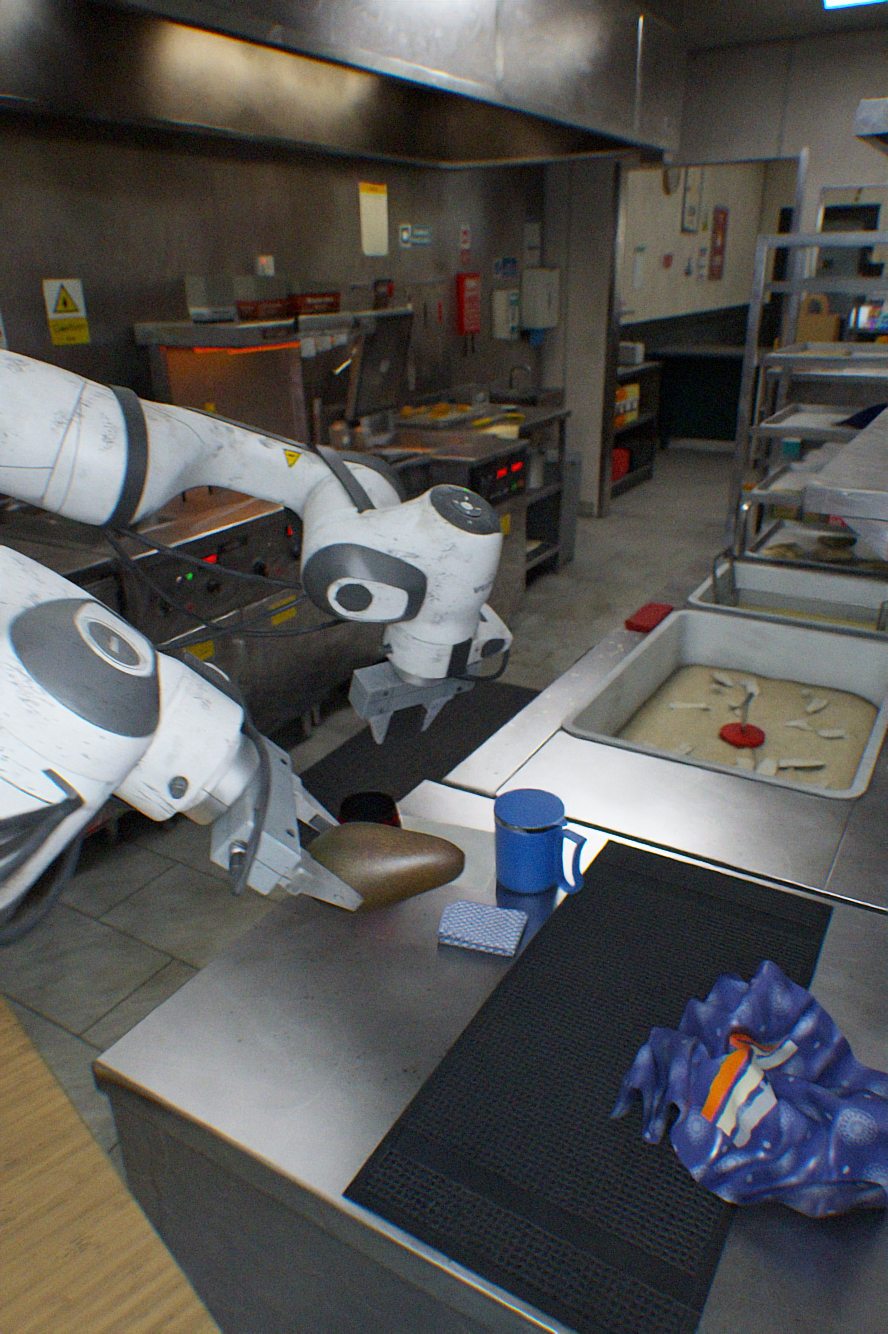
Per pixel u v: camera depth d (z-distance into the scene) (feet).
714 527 19.634
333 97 12.871
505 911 3.476
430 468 12.270
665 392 27.318
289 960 3.310
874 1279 2.239
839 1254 2.296
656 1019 3.008
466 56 8.596
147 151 10.463
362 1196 2.454
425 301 15.327
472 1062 2.860
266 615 2.853
